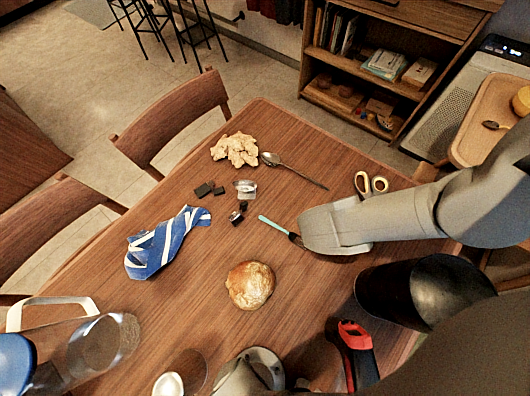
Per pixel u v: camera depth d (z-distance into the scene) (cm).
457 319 6.6
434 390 5.2
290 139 58.0
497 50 85.8
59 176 49.4
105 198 58.4
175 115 63.4
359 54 124.1
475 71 85.3
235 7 171.9
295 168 54.2
